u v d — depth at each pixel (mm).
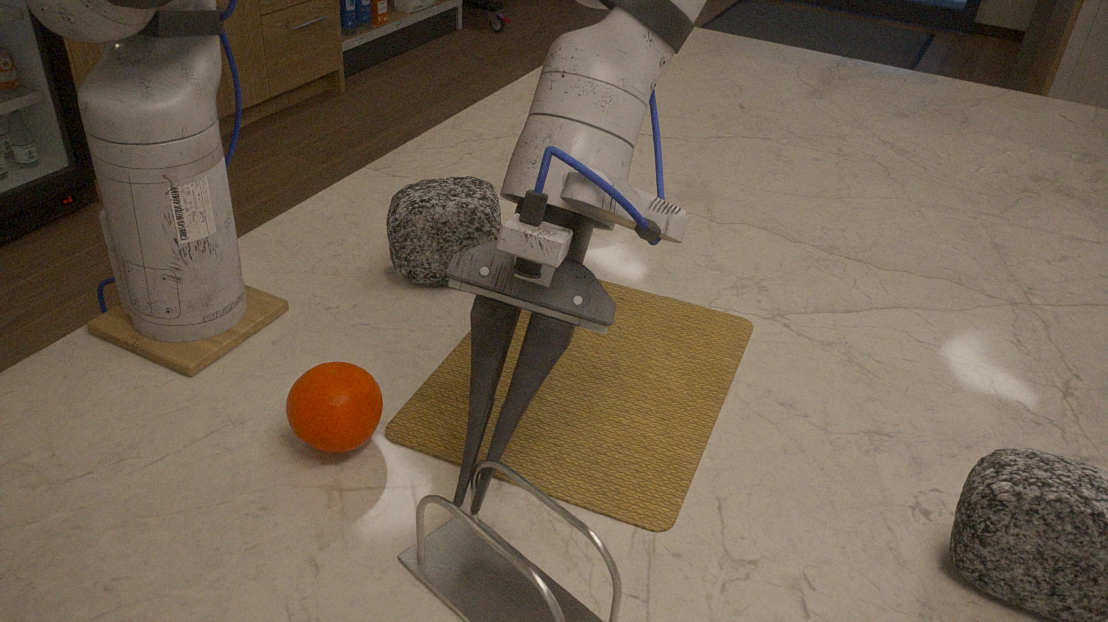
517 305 563
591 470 648
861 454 683
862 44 4665
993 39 4897
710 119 1232
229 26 3062
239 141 3250
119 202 663
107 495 605
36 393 686
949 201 1060
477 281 553
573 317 560
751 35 4686
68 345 737
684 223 535
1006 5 4840
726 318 822
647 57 540
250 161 3119
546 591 471
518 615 540
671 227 527
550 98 540
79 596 538
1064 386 770
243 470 631
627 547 594
